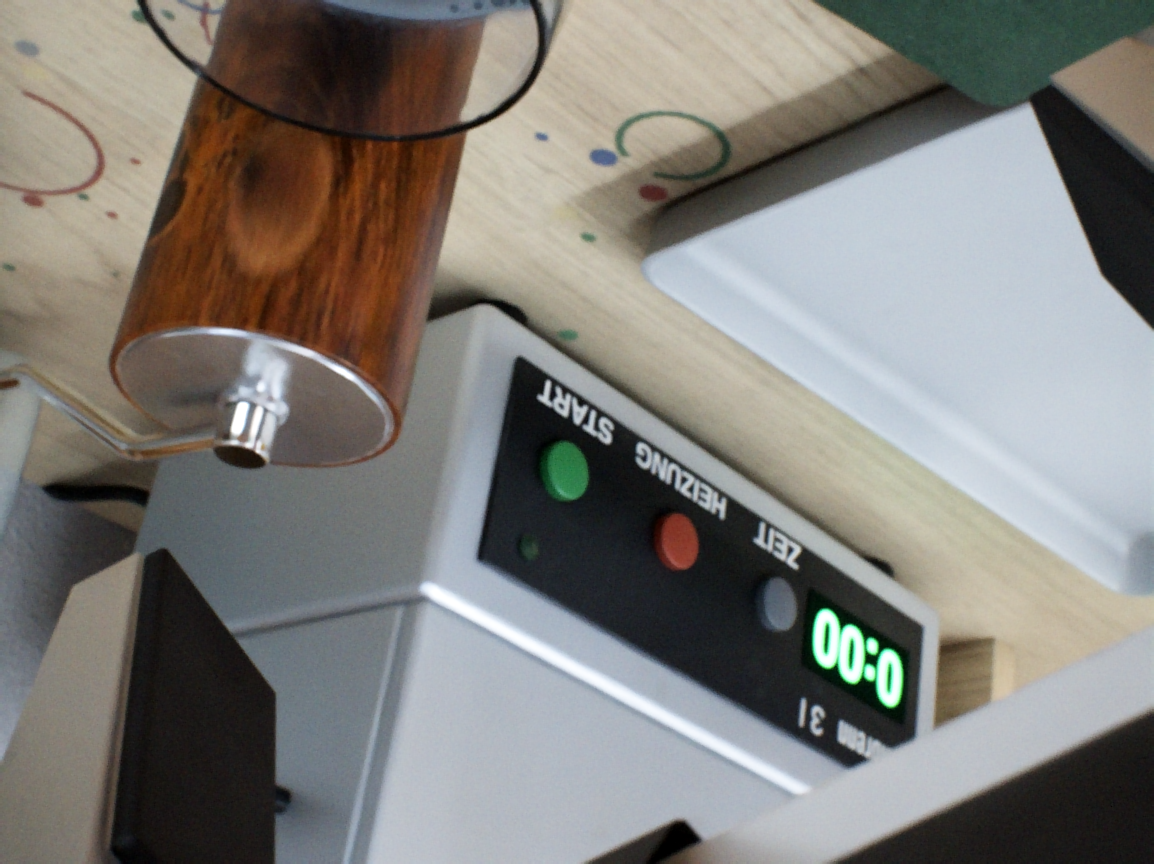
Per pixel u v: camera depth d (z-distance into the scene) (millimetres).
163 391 379
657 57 499
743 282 579
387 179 375
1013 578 746
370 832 517
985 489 645
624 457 626
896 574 762
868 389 612
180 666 129
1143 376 590
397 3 371
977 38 422
